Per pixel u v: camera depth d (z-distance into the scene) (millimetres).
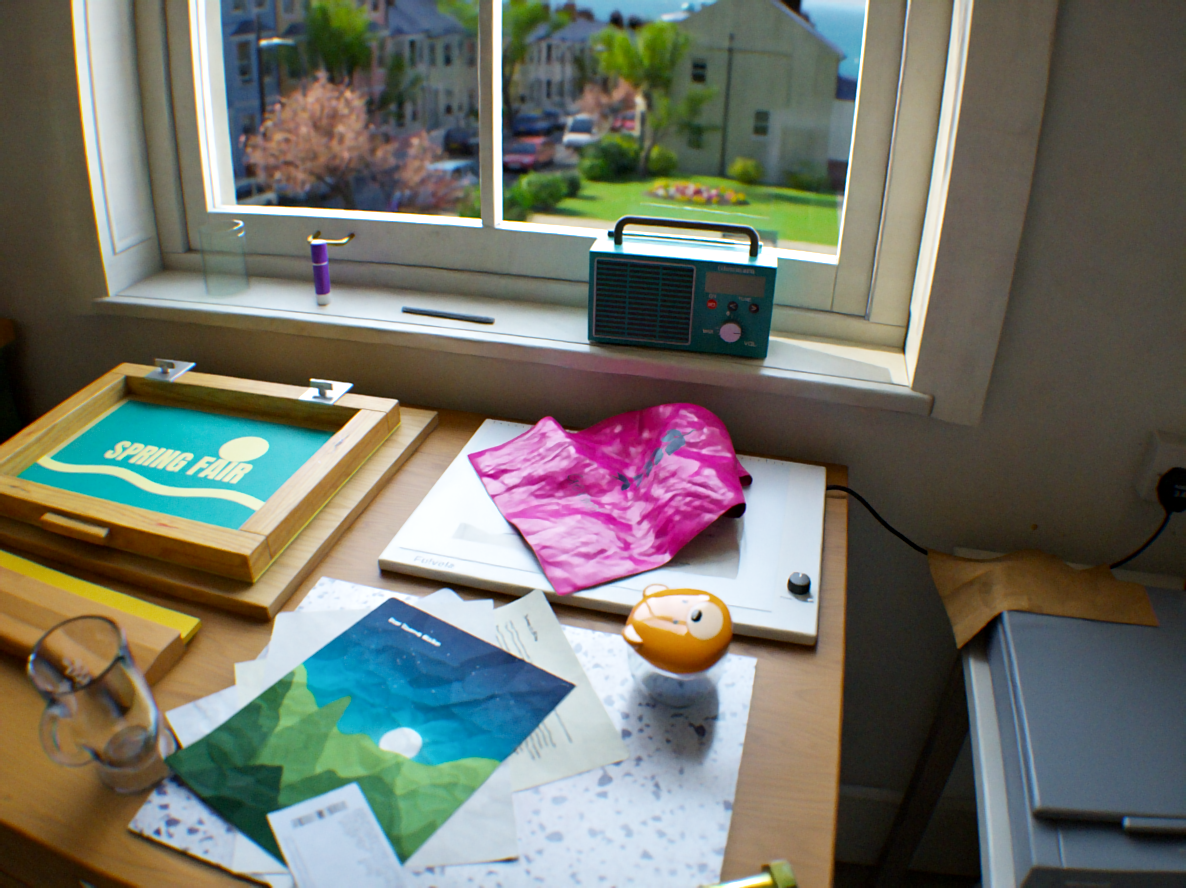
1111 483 1055
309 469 937
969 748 1325
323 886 550
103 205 1199
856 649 1274
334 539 908
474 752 670
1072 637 864
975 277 953
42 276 1281
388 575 870
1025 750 735
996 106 859
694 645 684
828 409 1099
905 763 1369
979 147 889
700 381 1089
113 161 1199
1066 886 637
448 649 773
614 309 1095
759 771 671
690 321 1088
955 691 1136
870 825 1430
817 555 903
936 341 1008
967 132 885
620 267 1067
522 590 843
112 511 844
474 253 1253
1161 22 780
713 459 968
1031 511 1102
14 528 862
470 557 877
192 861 557
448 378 1201
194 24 1171
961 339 992
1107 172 878
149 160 1274
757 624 805
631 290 1079
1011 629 877
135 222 1280
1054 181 899
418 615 812
